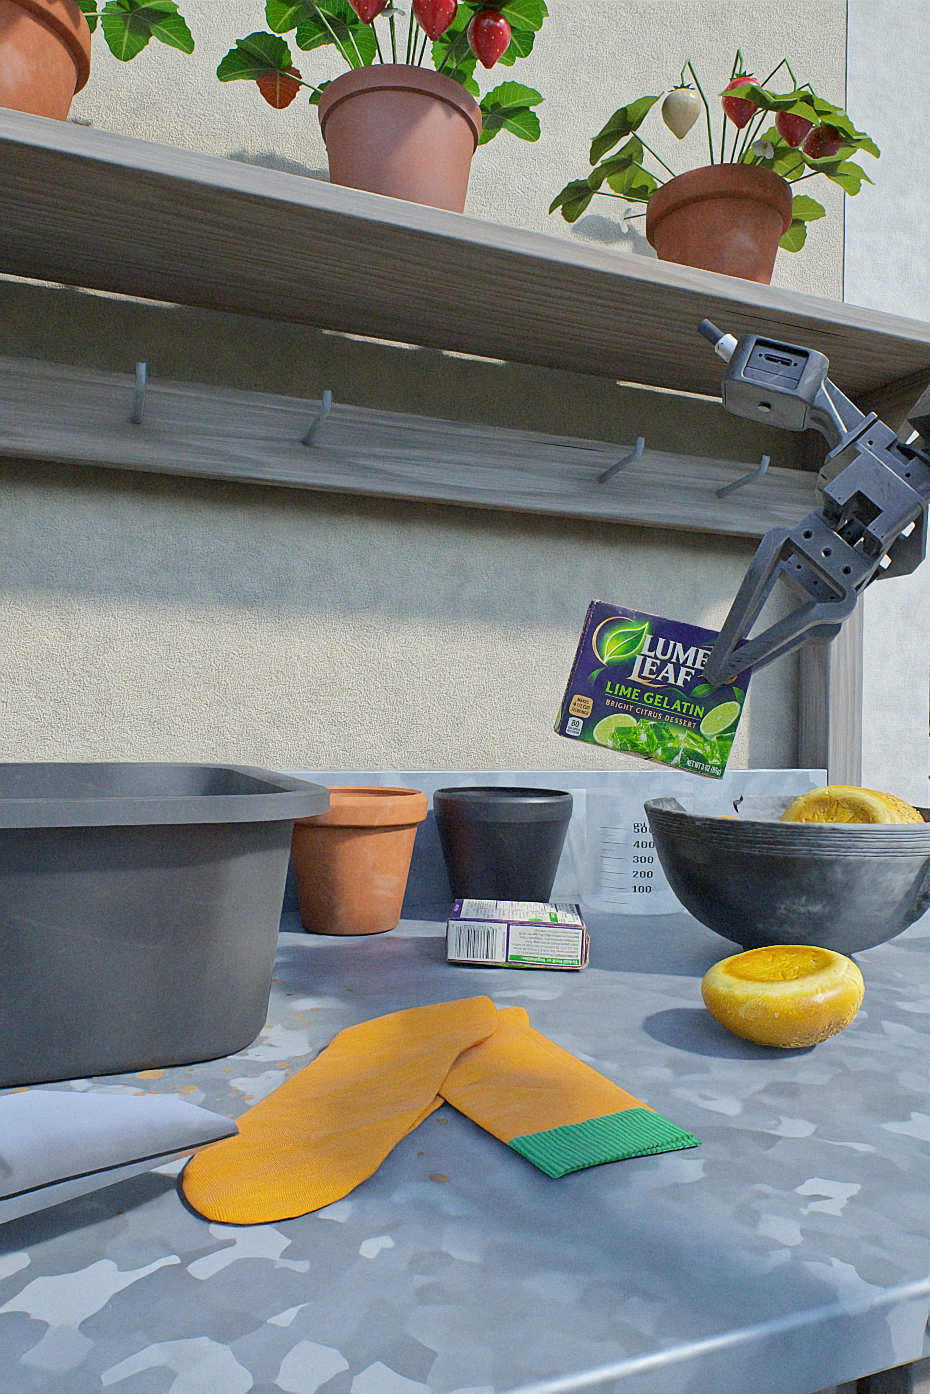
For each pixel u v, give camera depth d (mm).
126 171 573
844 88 1038
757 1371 245
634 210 936
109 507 752
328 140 704
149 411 722
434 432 808
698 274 721
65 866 386
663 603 944
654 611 940
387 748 836
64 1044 392
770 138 862
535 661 891
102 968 395
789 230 914
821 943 573
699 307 745
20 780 601
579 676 480
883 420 908
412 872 782
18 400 688
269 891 432
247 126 796
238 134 793
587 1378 227
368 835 656
